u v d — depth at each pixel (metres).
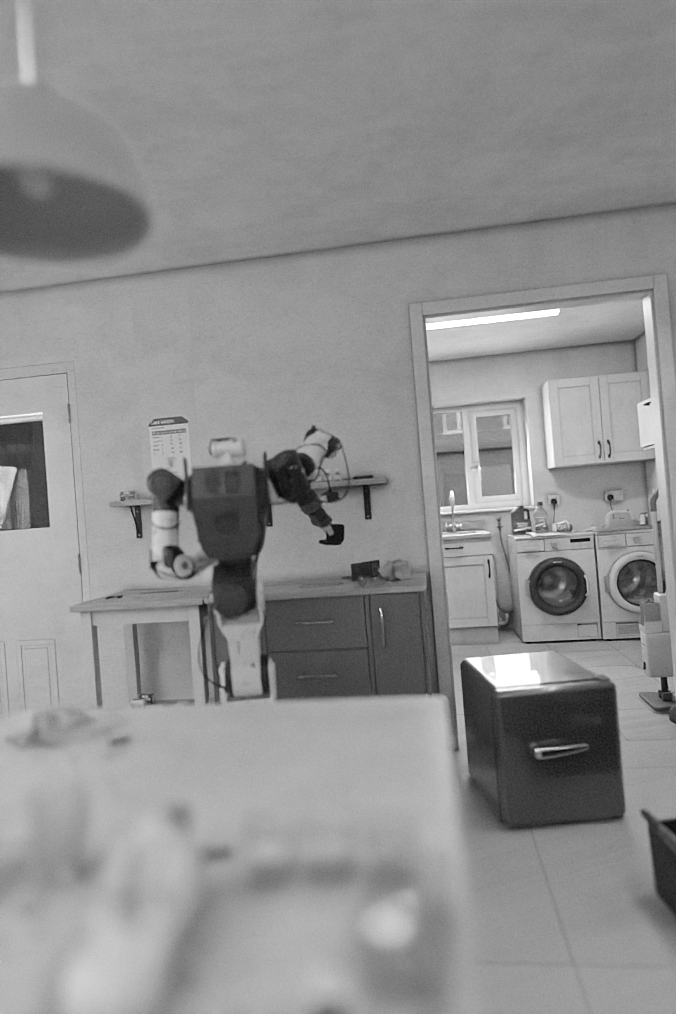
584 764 2.299
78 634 3.360
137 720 1.392
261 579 3.225
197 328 3.274
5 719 1.475
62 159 0.768
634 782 2.604
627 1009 1.473
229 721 1.337
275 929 0.655
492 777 2.402
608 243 2.999
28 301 3.403
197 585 3.271
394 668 2.614
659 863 1.839
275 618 2.683
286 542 3.208
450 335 5.011
